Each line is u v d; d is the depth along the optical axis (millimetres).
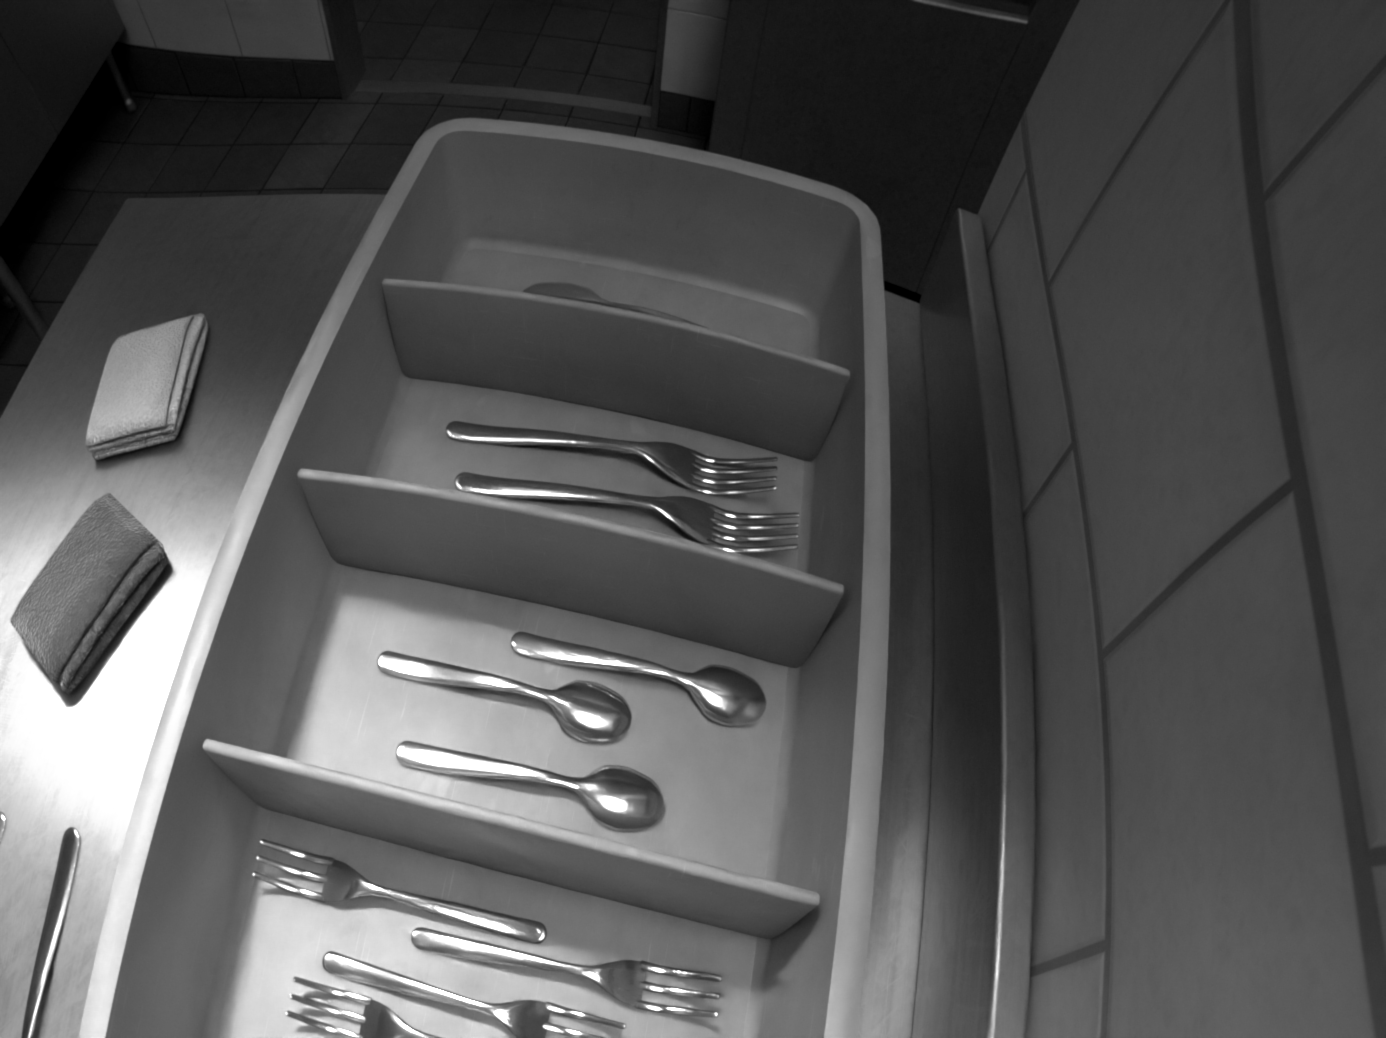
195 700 300
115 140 1800
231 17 1655
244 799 353
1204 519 196
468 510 340
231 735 333
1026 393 337
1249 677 173
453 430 422
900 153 1177
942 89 1058
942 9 970
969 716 342
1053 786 288
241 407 438
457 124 396
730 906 322
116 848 368
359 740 379
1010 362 358
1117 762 241
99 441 411
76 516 420
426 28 1934
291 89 1808
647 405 420
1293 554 162
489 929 355
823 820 317
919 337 464
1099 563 263
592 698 378
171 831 297
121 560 384
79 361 455
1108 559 256
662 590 361
